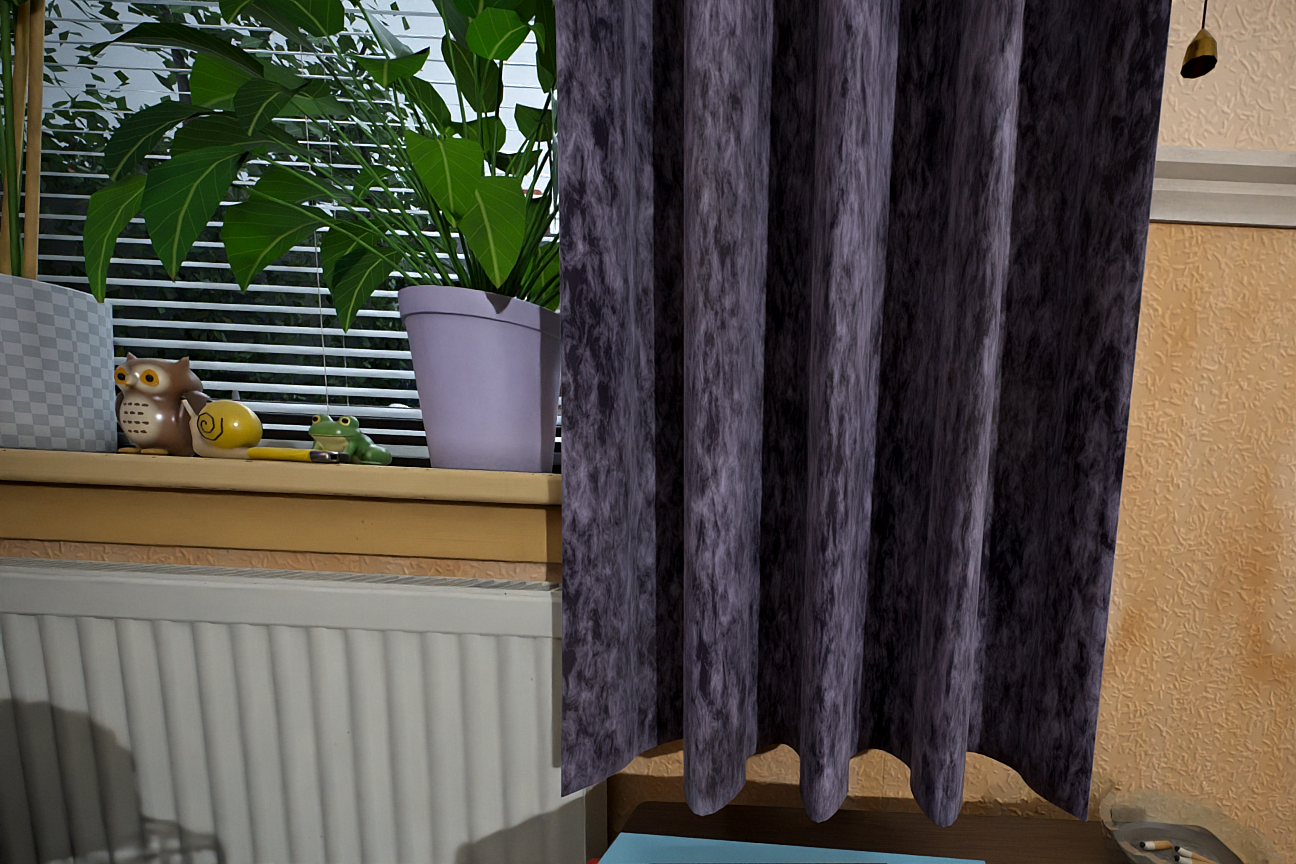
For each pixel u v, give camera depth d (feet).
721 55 1.078
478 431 1.731
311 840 1.660
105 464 1.601
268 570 1.688
